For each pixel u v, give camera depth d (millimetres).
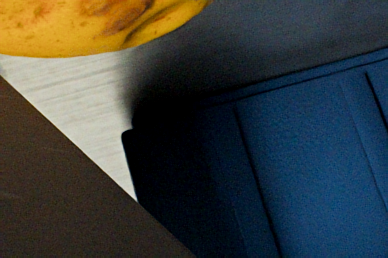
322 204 323
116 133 355
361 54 350
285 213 323
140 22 181
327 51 343
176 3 181
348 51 346
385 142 328
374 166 325
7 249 68
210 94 348
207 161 333
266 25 322
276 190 326
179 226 324
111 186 80
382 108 335
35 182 78
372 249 315
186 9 187
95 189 79
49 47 181
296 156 331
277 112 338
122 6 173
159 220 326
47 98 327
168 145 336
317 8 321
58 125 342
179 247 72
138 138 338
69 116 339
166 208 327
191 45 322
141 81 332
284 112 337
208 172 331
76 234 71
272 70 345
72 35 177
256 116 338
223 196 327
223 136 334
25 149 84
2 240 69
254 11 315
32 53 184
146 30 188
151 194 330
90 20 174
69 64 315
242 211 323
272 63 341
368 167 327
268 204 325
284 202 324
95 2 170
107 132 353
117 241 71
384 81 339
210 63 332
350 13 328
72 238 71
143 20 181
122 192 79
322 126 334
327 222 320
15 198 75
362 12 329
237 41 326
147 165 334
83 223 73
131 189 391
